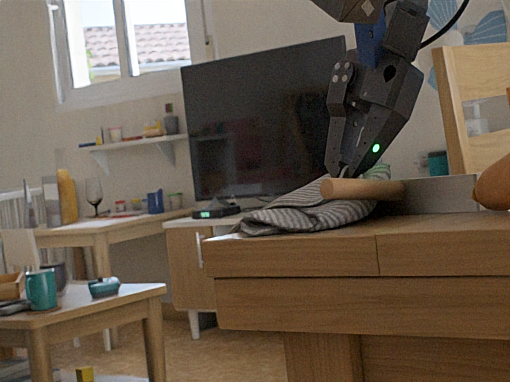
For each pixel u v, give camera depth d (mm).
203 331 5346
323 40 4693
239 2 5272
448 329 803
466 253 781
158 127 5670
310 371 932
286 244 894
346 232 866
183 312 5751
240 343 4930
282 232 925
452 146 1842
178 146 5660
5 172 6695
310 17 4993
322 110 4737
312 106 4772
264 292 921
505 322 770
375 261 835
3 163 6699
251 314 934
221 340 5060
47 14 6253
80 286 3760
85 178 6190
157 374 3510
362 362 914
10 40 6519
